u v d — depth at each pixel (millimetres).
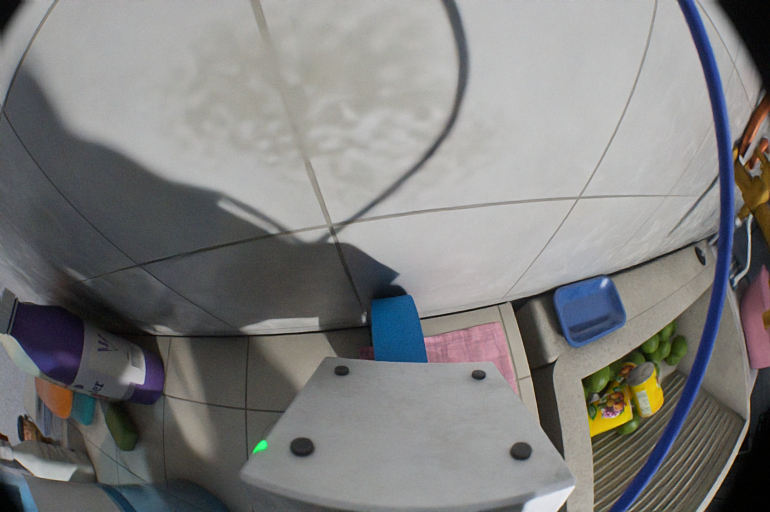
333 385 83
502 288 220
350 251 141
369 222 122
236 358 259
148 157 68
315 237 127
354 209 113
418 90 66
